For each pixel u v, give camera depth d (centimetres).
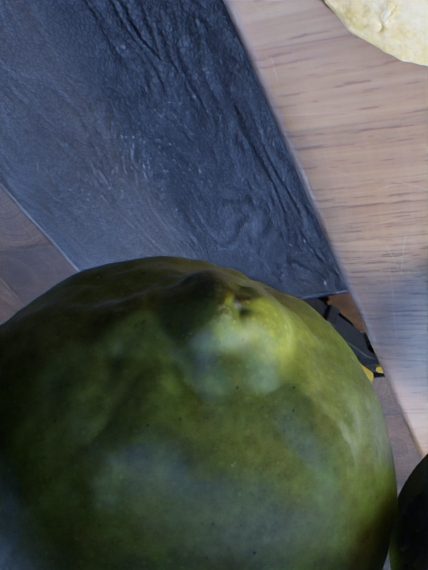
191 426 7.5
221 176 64.9
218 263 73.3
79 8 54.4
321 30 25.1
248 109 58.7
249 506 7.7
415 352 37.6
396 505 9.9
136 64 57.3
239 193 65.9
